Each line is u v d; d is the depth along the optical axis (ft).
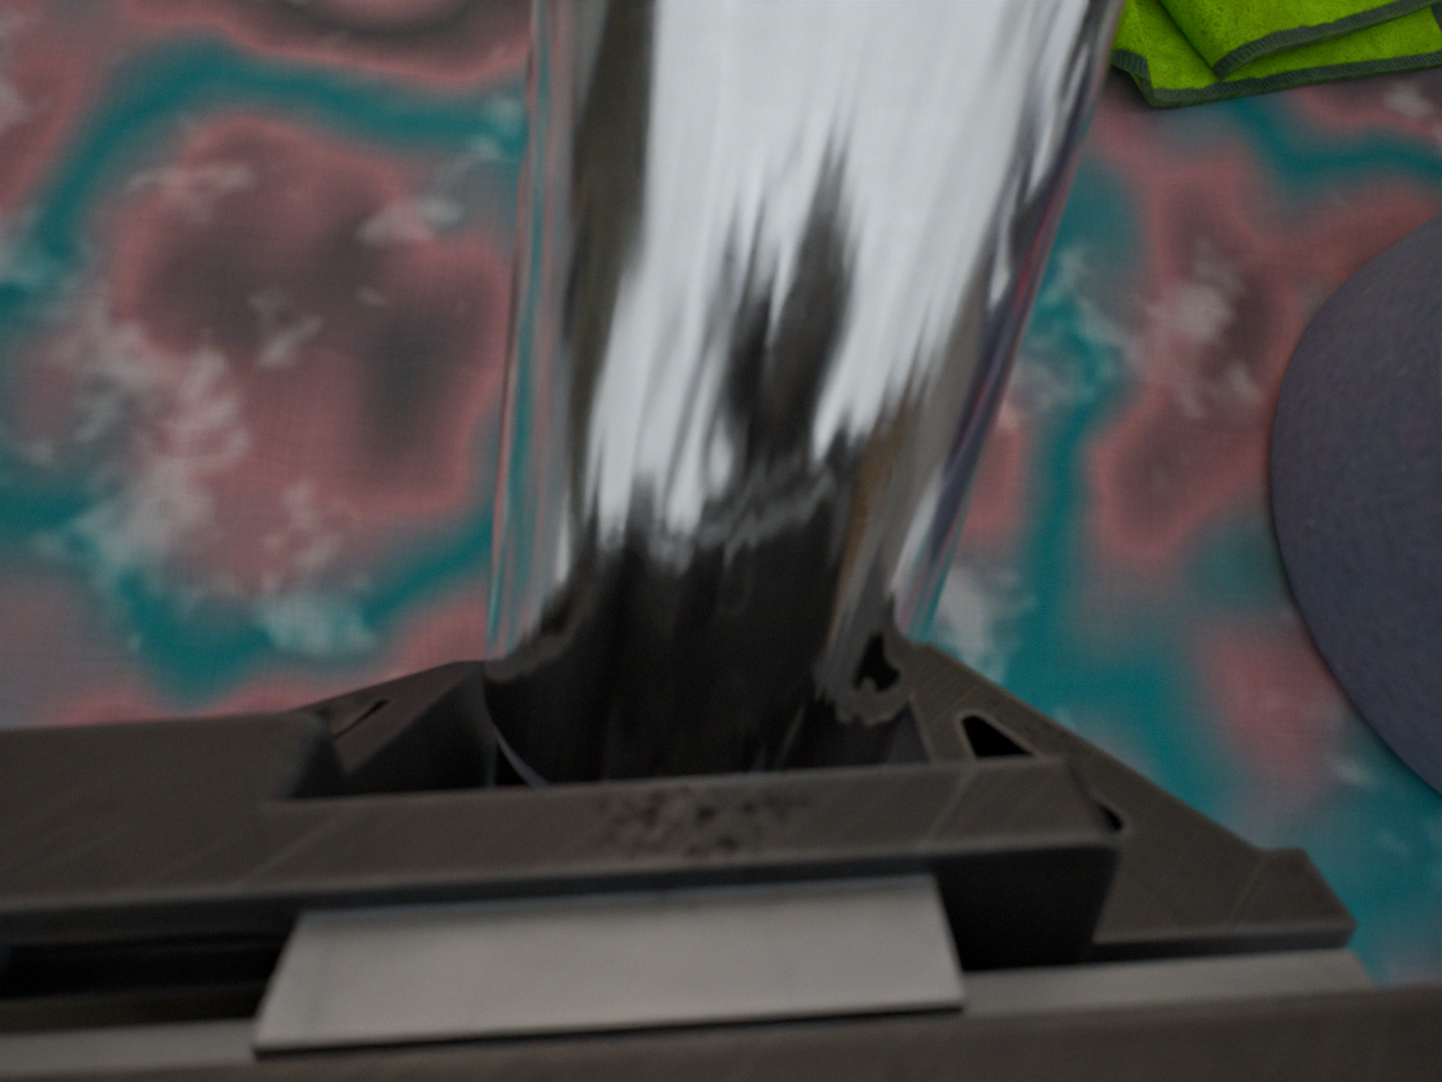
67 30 0.722
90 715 0.599
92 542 0.626
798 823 0.179
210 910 0.173
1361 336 0.637
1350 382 0.630
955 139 0.194
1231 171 0.789
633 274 0.210
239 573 0.630
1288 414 0.694
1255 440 0.726
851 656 0.256
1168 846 0.263
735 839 0.176
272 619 0.624
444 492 0.657
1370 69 0.822
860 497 0.230
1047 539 0.690
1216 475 0.716
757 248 0.199
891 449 0.227
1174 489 0.709
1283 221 0.781
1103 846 0.173
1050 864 0.175
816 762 0.272
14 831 0.186
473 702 0.343
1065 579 0.683
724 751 0.258
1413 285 0.604
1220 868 0.256
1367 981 0.171
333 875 0.173
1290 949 0.244
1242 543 0.703
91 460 0.640
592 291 0.219
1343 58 0.822
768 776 0.190
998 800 0.181
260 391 0.663
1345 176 0.799
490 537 0.652
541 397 0.242
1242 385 0.738
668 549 0.233
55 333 0.660
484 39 0.755
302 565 0.635
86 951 0.196
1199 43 0.793
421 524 0.650
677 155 0.196
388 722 0.273
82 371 0.655
